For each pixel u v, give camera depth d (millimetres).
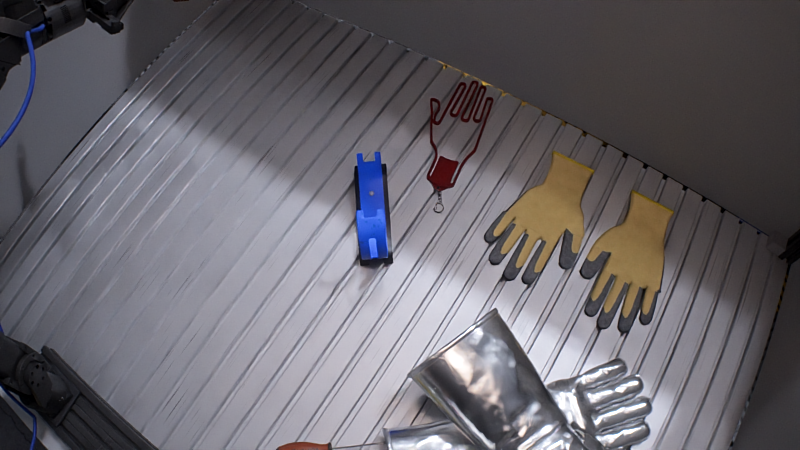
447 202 876
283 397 753
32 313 812
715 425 716
